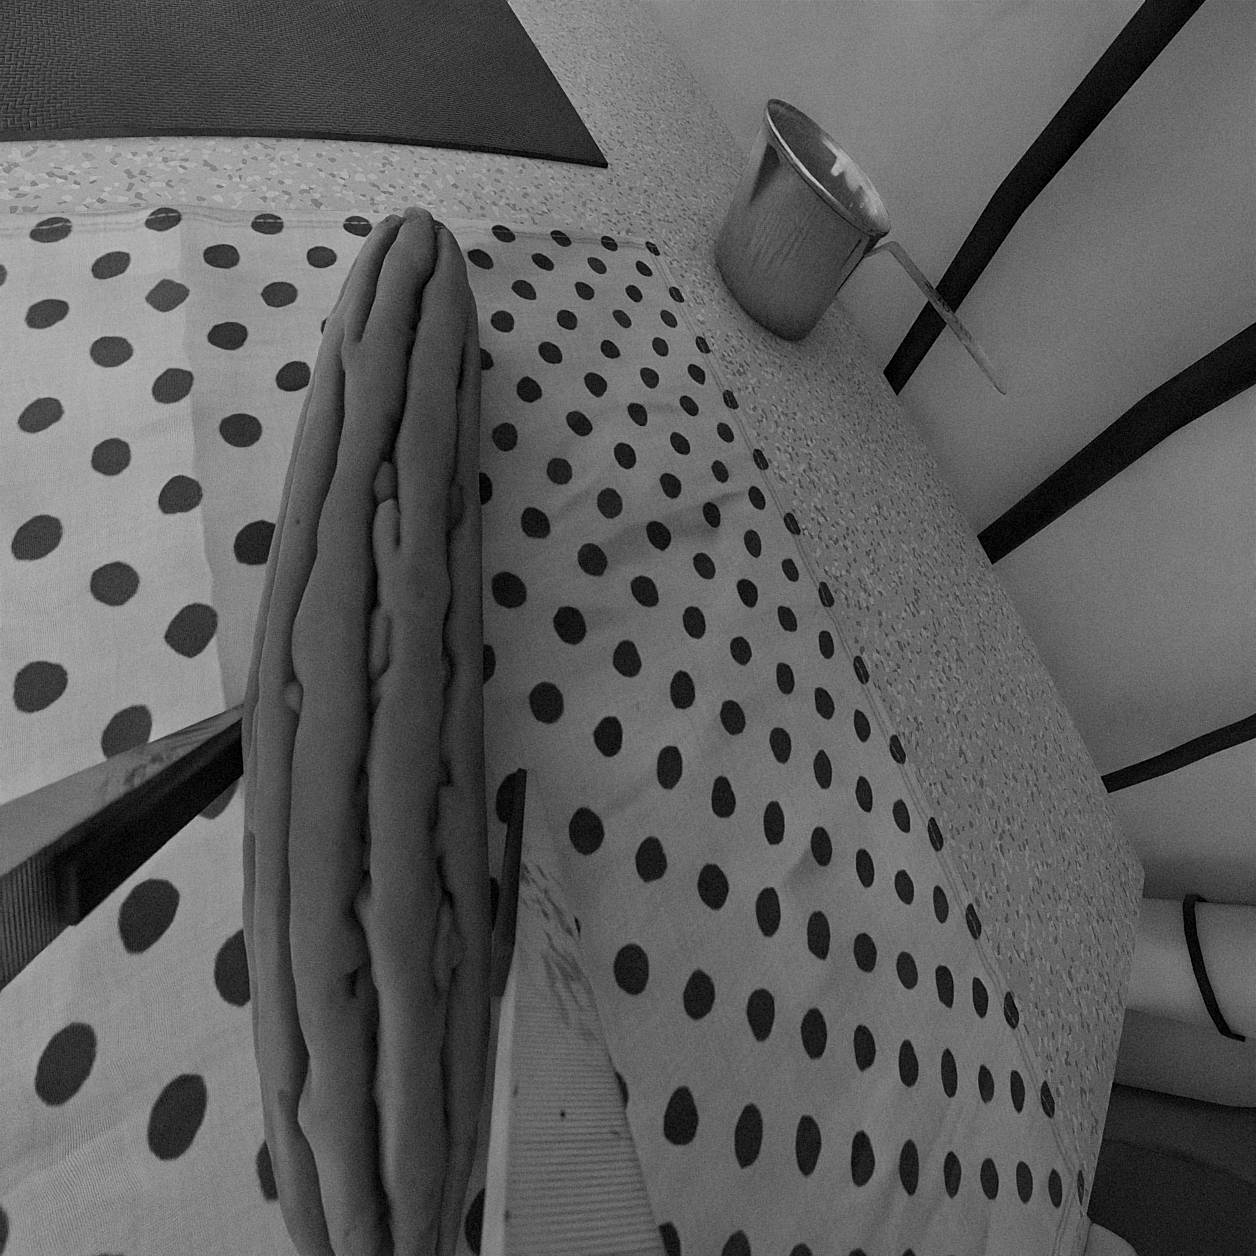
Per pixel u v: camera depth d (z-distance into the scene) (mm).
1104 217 180
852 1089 89
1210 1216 211
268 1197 51
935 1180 89
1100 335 192
